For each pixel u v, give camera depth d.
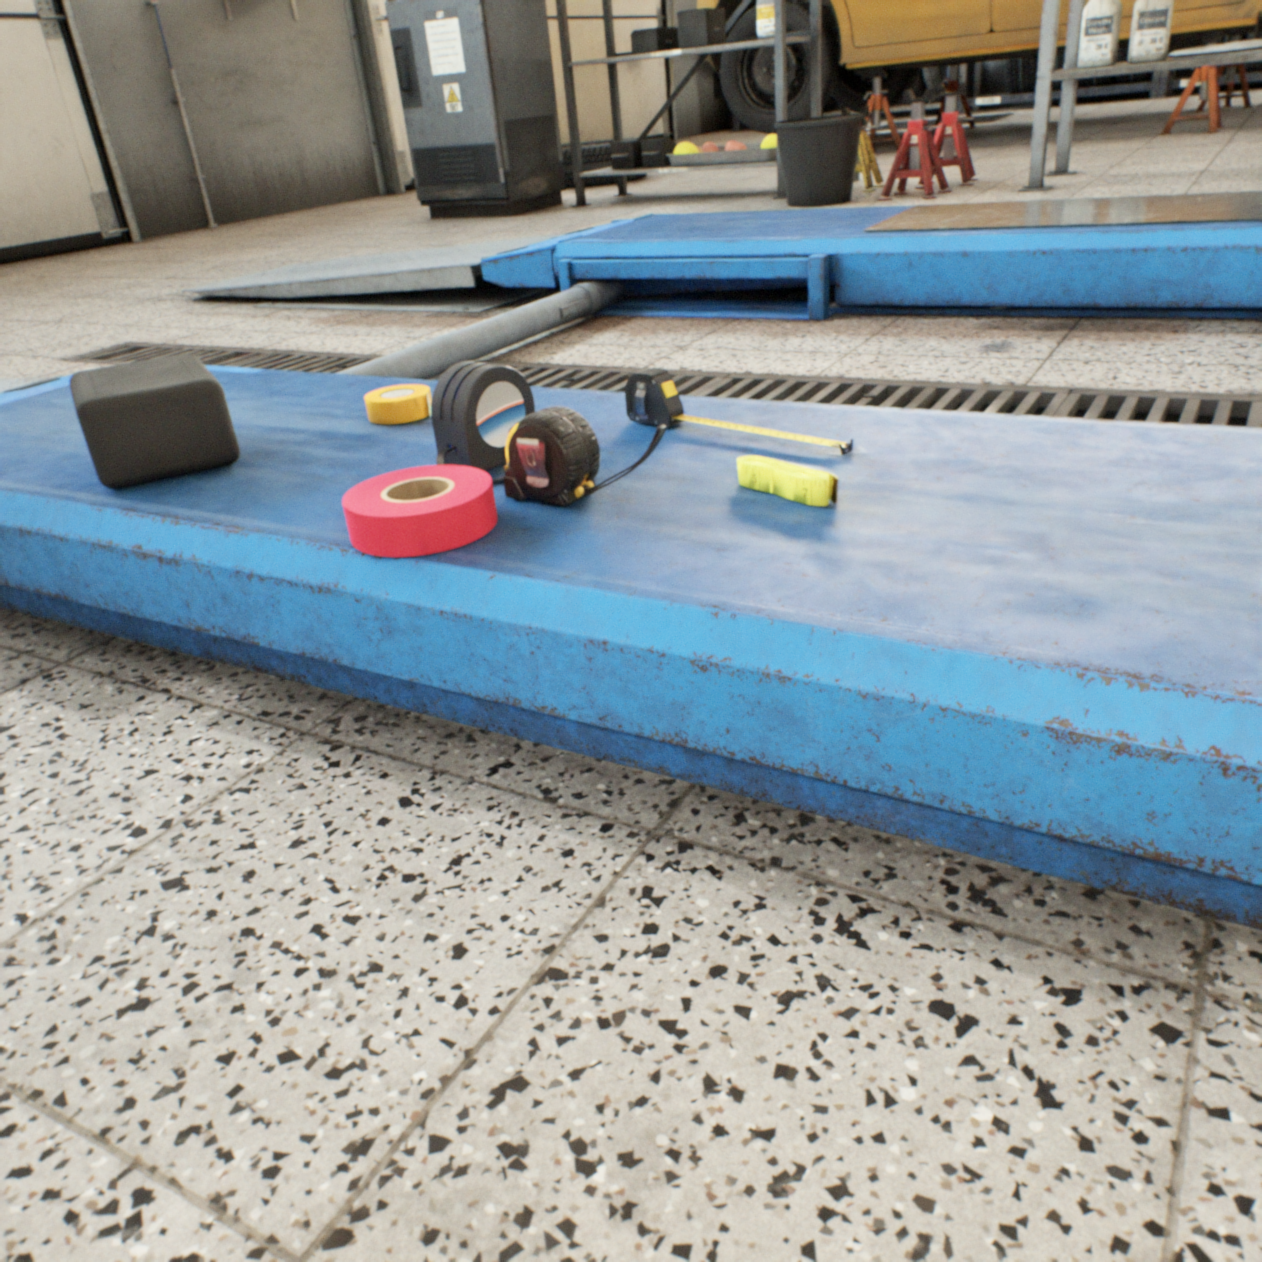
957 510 0.731
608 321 2.116
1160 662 0.531
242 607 0.827
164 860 0.680
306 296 2.601
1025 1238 0.418
